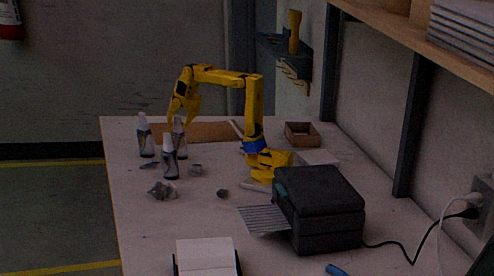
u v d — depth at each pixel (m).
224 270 0.954
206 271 0.942
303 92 2.031
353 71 1.633
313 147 1.599
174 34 3.002
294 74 2.092
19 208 2.583
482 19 0.706
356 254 1.140
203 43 3.103
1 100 2.783
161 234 1.071
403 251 1.178
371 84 1.538
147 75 3.055
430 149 1.309
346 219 1.086
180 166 1.337
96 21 2.789
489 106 1.084
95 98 2.992
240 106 3.287
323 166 1.189
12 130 2.885
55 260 2.305
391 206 1.362
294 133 1.644
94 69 2.909
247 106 1.233
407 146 1.323
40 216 2.559
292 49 1.899
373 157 1.602
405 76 1.361
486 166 1.123
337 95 1.773
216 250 0.964
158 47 3.001
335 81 1.769
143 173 1.271
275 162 1.311
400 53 1.366
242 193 1.277
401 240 1.226
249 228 1.051
